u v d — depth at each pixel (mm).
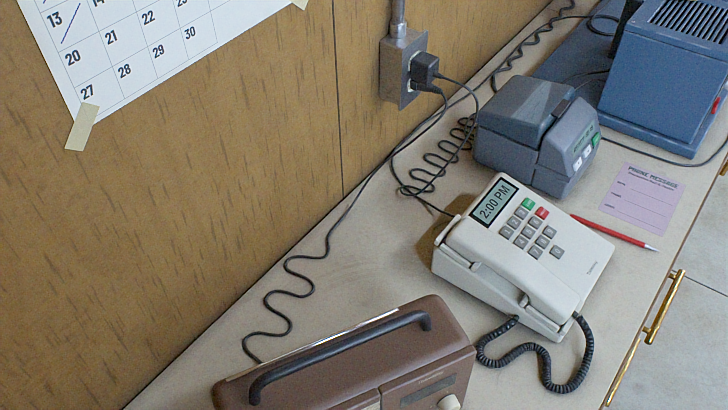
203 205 718
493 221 888
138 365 754
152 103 584
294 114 788
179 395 772
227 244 795
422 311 626
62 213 555
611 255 901
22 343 585
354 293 876
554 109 951
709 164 1050
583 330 790
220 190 732
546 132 939
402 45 868
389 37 883
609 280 884
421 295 872
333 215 982
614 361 795
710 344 1804
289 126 791
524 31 1357
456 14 1054
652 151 1075
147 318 727
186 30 577
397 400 632
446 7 1010
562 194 976
